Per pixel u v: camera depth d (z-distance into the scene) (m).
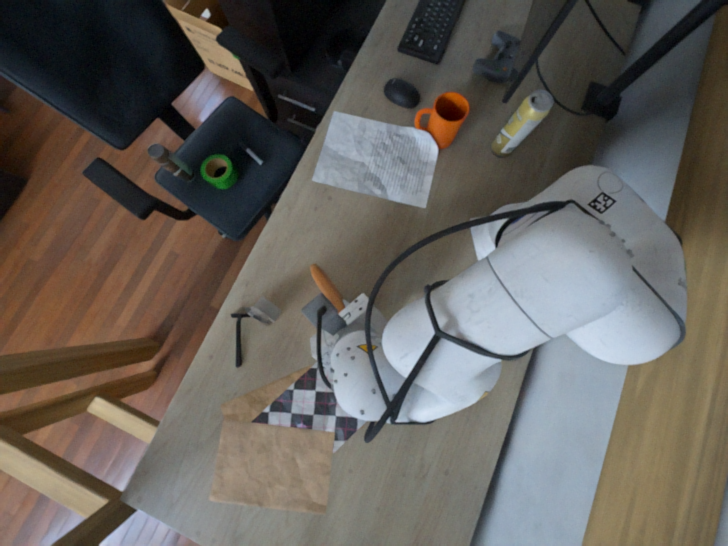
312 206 0.626
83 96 0.678
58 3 0.571
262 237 0.612
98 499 0.650
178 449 0.533
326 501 0.515
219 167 0.942
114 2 0.634
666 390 0.307
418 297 0.587
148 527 1.145
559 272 0.155
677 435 0.280
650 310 0.209
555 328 0.168
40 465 0.663
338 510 0.514
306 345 0.569
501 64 0.661
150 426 0.945
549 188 0.395
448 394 0.233
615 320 0.214
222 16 1.469
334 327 0.345
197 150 0.956
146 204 0.685
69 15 0.592
